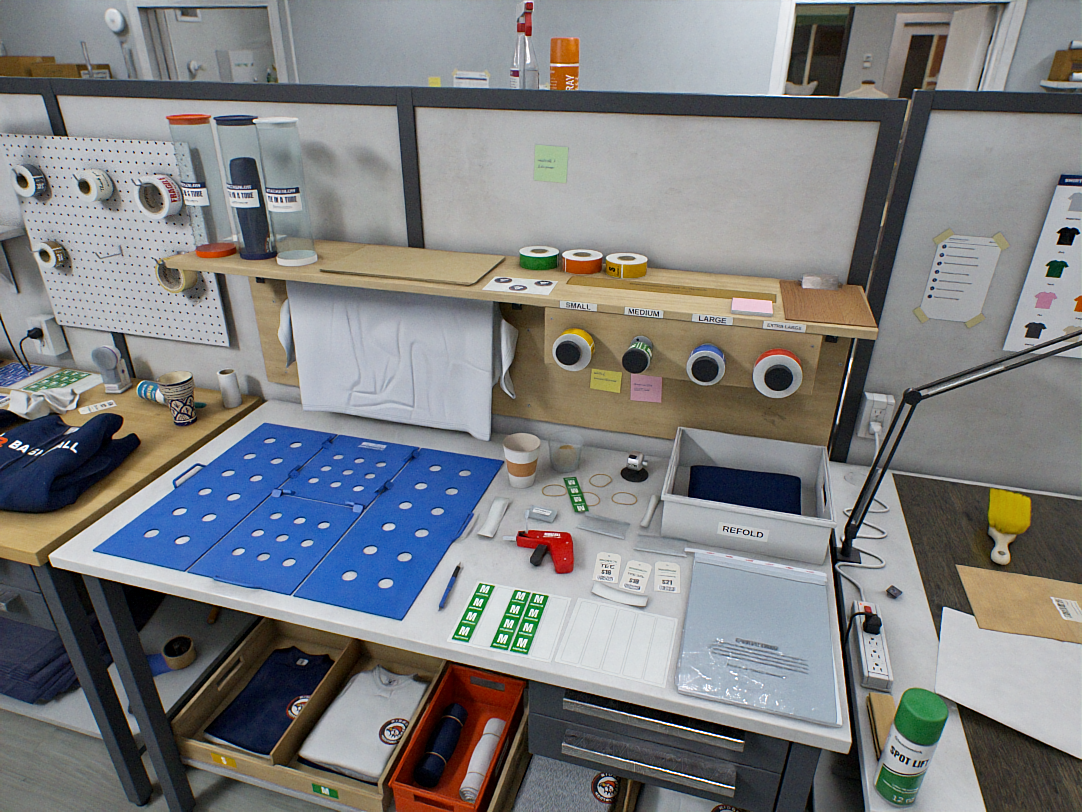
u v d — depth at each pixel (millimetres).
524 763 1806
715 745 1154
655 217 1568
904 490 1937
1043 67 3384
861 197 1437
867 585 1596
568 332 1390
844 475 2004
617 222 1597
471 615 1305
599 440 1862
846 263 1500
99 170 1870
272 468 1745
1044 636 1448
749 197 1496
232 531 1520
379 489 1645
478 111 1574
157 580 1387
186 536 1510
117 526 1539
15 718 2160
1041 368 1819
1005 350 1824
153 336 2094
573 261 1545
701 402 1708
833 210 1462
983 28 3496
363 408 1894
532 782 1706
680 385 1704
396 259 1629
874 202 1426
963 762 1203
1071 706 1300
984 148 1644
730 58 3729
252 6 4348
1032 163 1631
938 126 1650
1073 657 1404
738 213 1516
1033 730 1258
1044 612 1511
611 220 1598
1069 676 1361
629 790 1642
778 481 1591
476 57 4081
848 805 1721
